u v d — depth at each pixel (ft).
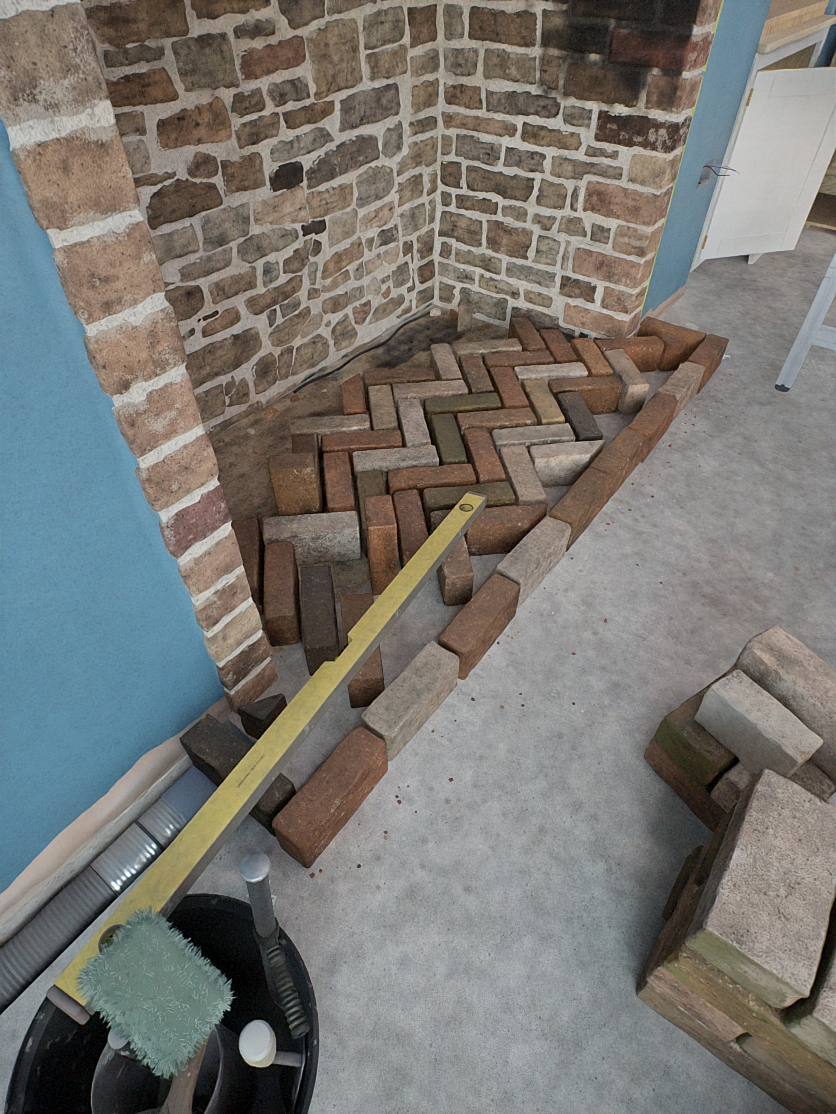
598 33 5.564
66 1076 2.470
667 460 6.072
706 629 4.661
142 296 2.325
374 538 4.431
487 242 7.418
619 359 6.708
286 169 5.637
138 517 2.861
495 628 4.410
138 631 3.177
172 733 3.775
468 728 4.105
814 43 8.285
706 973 2.484
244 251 5.663
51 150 1.894
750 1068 2.764
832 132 7.612
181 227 5.092
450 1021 3.027
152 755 3.707
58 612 2.740
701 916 2.450
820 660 3.354
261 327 6.226
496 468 5.417
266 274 5.954
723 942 2.330
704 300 8.517
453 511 4.815
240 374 6.279
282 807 3.495
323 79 5.508
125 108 4.389
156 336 2.444
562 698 4.258
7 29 1.689
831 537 5.335
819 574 5.041
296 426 5.854
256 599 4.592
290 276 6.237
